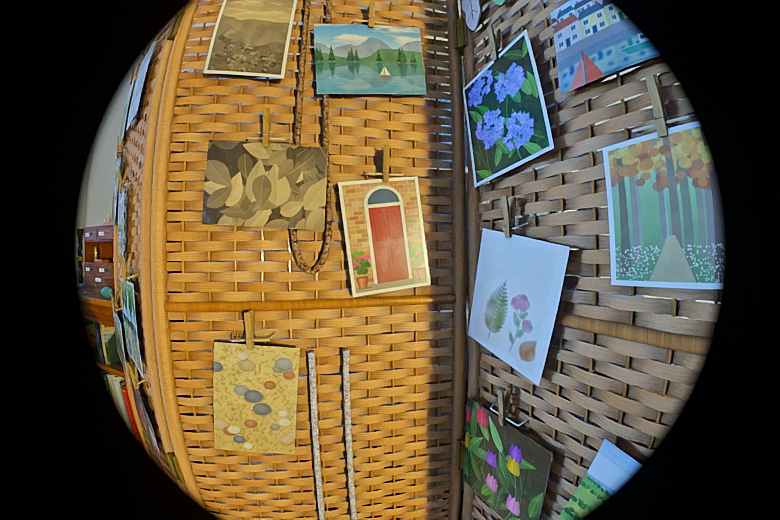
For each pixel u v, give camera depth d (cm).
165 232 32.5
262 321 35.0
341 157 36.9
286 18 34.0
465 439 39.4
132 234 40.2
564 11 23.6
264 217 33.8
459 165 39.5
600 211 24.1
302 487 35.7
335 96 37.1
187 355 33.0
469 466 37.5
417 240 37.6
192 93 33.1
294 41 35.7
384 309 38.5
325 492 36.3
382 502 38.2
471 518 38.5
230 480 33.7
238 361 33.0
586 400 24.3
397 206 37.0
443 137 40.2
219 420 32.4
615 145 21.0
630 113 20.8
